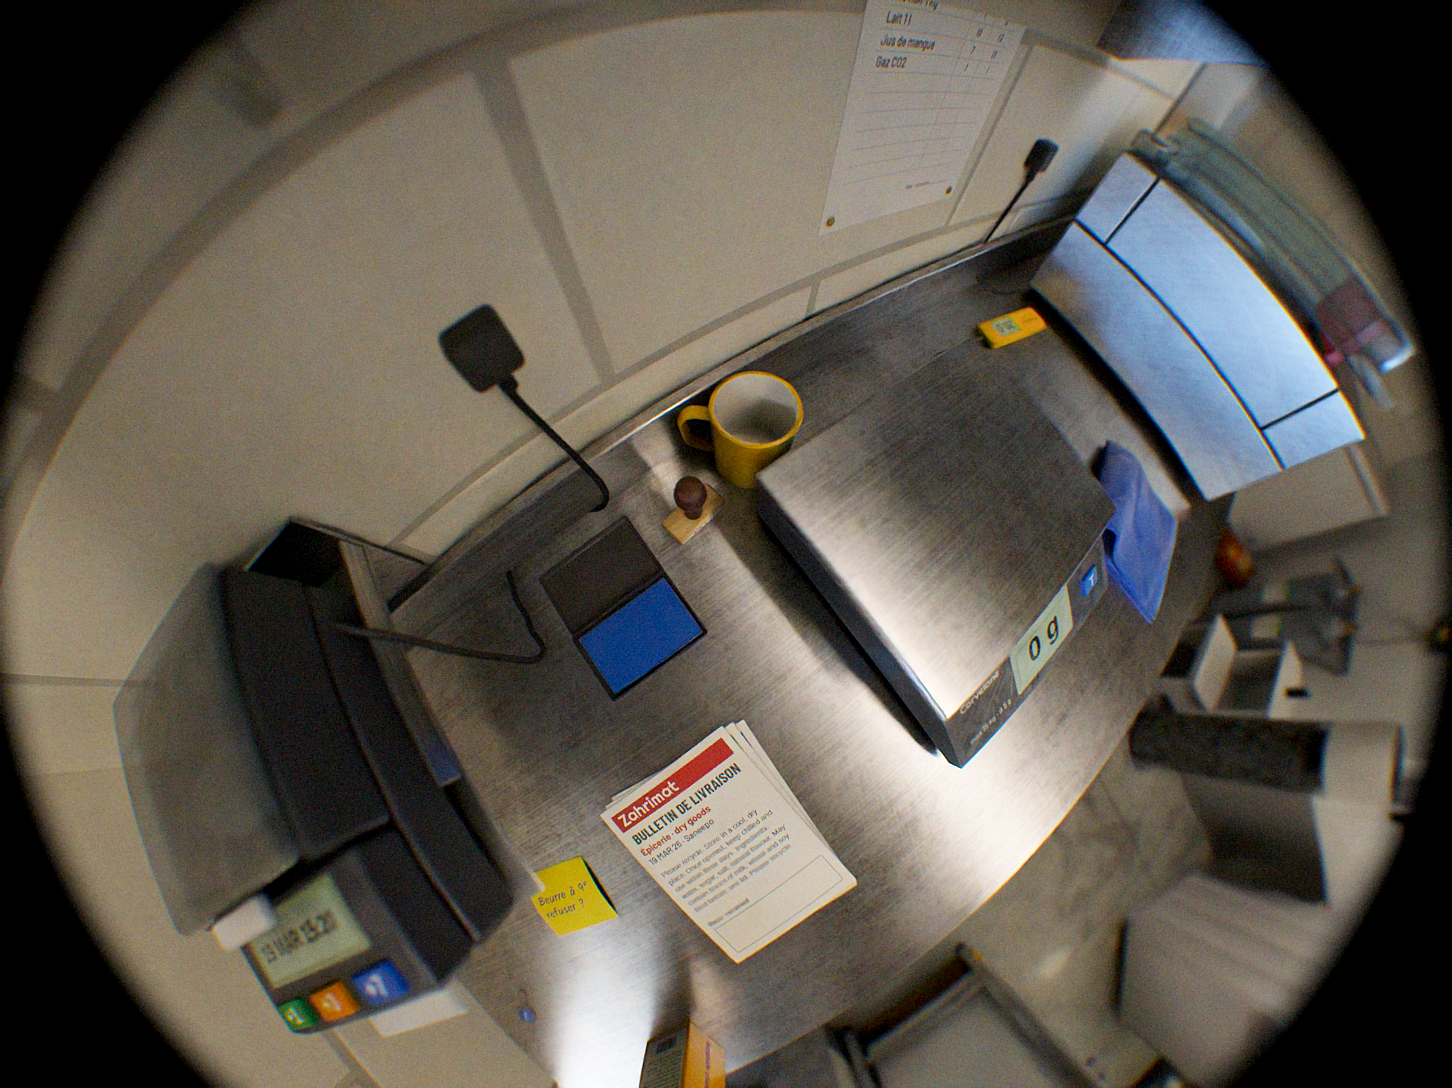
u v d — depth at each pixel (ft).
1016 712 1.116
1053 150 0.828
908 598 0.884
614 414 1.052
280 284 0.291
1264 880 2.073
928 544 0.915
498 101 0.294
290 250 0.271
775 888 0.985
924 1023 2.448
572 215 0.507
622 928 0.958
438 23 0.173
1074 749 1.074
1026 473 0.967
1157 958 2.190
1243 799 2.431
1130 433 1.397
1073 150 0.965
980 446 0.984
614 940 0.945
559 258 0.568
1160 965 2.111
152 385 0.223
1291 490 3.008
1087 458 1.352
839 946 0.939
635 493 1.295
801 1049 2.640
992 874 0.979
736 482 1.257
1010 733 1.099
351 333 0.420
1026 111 0.684
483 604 1.205
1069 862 3.325
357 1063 0.458
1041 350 1.493
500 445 0.861
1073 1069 1.169
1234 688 3.084
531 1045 0.806
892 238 1.045
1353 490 2.023
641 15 0.270
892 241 1.061
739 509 1.281
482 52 0.230
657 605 1.162
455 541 1.017
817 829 1.039
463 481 0.870
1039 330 1.487
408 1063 0.575
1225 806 2.719
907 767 1.085
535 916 0.957
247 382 0.339
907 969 3.104
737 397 1.146
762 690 1.148
